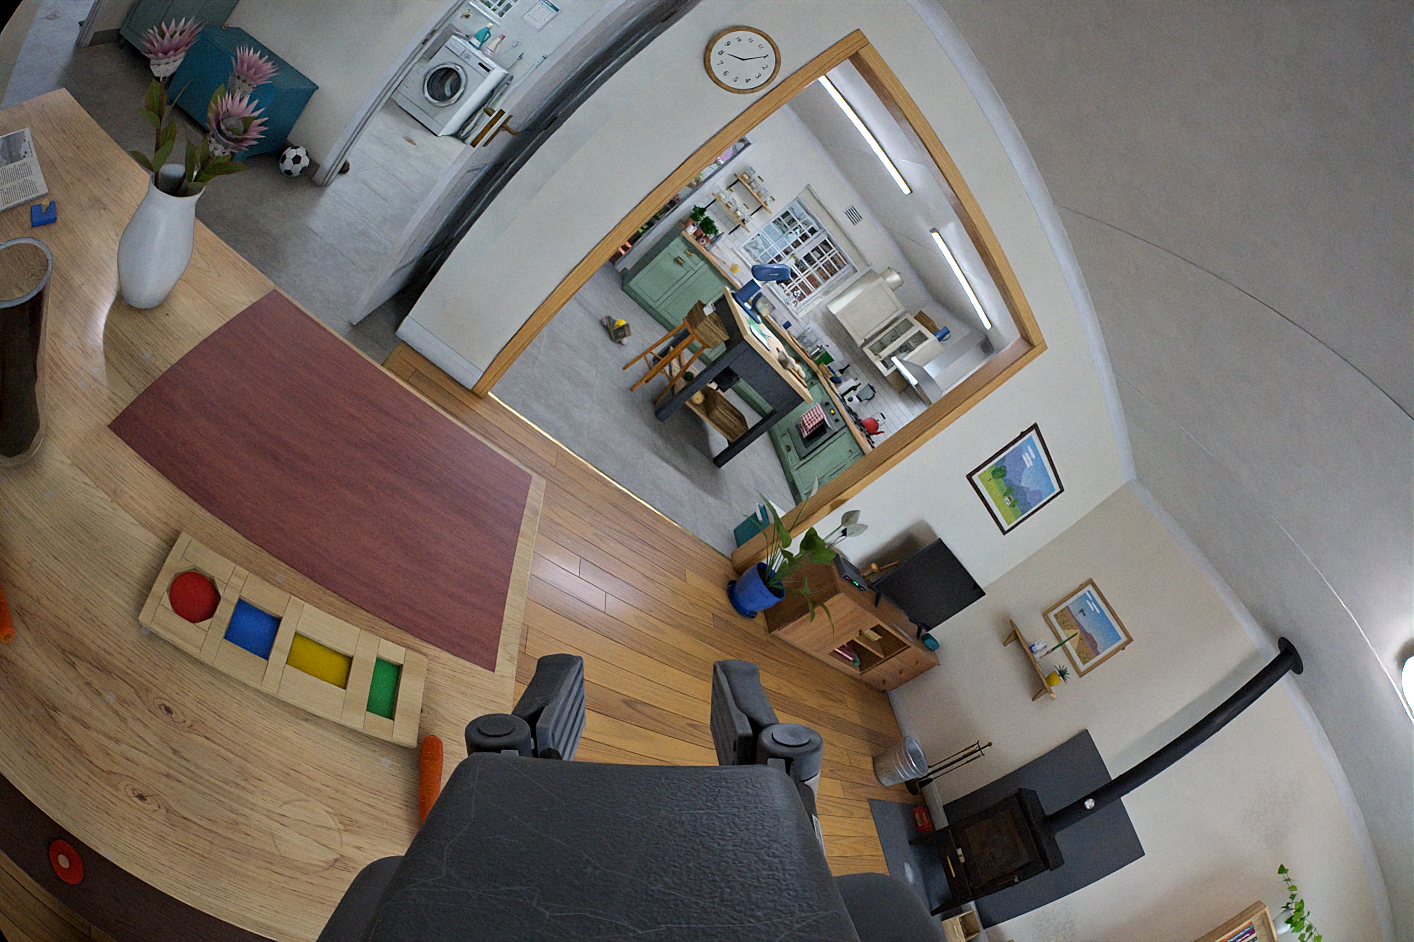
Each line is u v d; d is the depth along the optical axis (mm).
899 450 2809
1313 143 449
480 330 2048
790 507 4954
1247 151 685
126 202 357
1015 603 3582
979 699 3365
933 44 1513
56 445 220
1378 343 556
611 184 1775
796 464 5378
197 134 1218
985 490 3126
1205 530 2409
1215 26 474
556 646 1721
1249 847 1428
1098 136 1260
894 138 3025
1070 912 2005
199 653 309
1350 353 690
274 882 244
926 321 5670
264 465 497
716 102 1628
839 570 2997
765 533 3186
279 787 314
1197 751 2054
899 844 2513
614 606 2114
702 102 1621
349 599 515
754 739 116
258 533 448
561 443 2550
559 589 1919
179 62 196
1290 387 1060
